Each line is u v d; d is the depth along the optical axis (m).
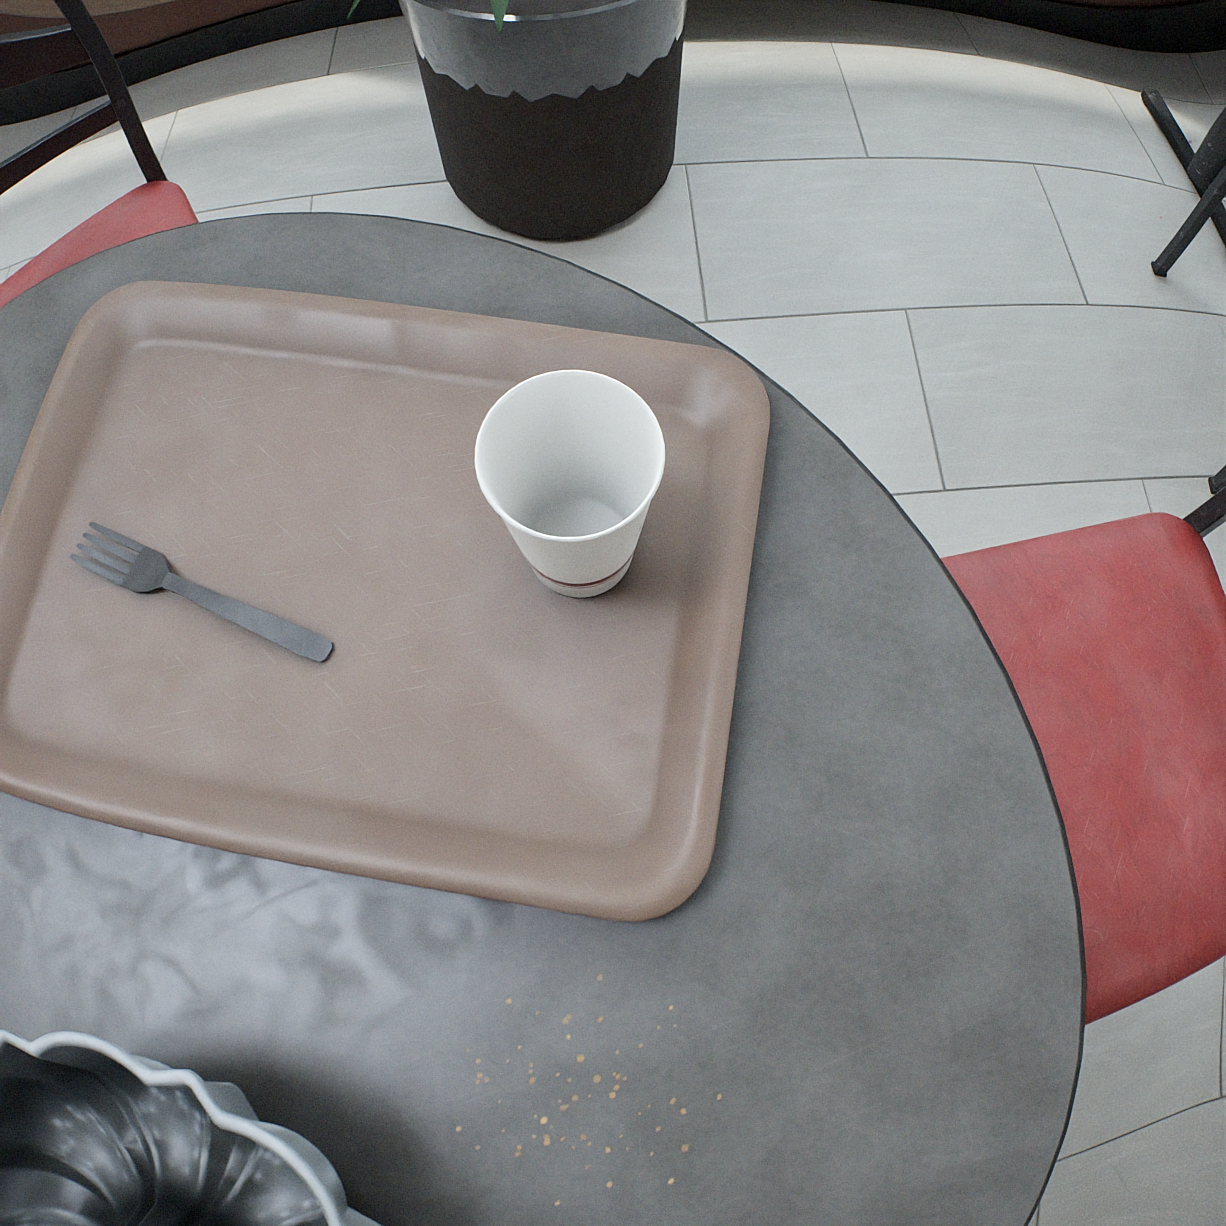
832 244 1.458
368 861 0.427
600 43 1.093
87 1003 0.423
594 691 0.470
